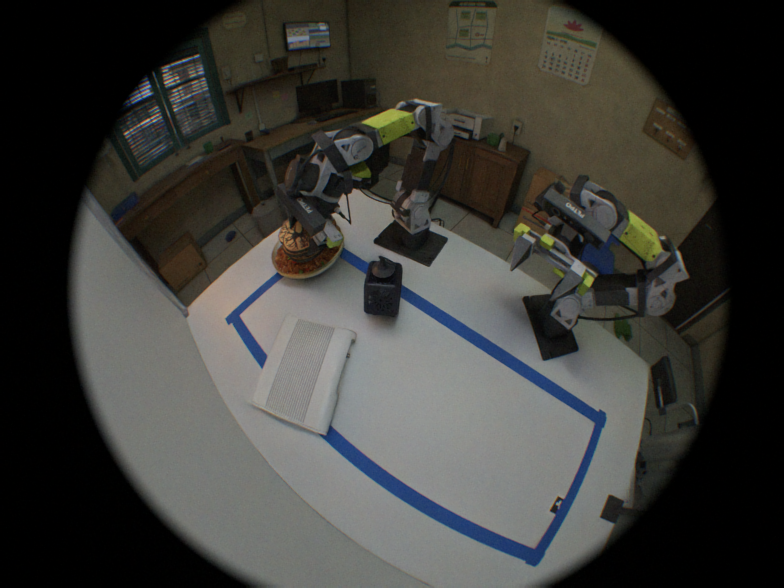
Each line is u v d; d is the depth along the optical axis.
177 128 0.942
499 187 1.566
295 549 0.144
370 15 1.161
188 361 0.351
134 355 0.176
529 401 0.408
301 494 0.291
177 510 0.077
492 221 1.933
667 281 0.199
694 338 1.008
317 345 0.442
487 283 0.594
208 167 1.128
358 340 0.497
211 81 0.911
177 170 1.110
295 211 0.369
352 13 1.188
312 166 0.340
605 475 0.266
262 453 0.331
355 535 0.248
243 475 0.221
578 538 0.189
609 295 0.318
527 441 0.356
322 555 0.160
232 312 0.524
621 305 0.302
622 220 0.233
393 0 0.955
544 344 0.477
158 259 1.351
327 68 1.634
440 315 0.537
